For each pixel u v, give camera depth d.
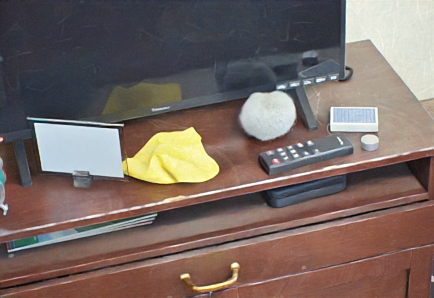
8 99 1.982
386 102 2.152
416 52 2.435
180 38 2.000
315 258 2.130
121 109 2.054
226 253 2.066
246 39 2.036
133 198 1.950
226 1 1.981
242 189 1.964
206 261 2.065
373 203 2.115
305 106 2.103
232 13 1.998
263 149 2.047
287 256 2.109
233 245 2.067
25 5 1.887
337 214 2.106
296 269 2.134
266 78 2.095
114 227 2.093
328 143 2.017
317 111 2.140
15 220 1.918
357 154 2.017
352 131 2.078
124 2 1.931
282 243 2.087
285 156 1.992
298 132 2.086
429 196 2.139
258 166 2.005
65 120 1.920
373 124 2.061
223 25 2.007
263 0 1.998
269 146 2.054
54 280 2.016
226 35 2.021
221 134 2.095
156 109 2.074
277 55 2.072
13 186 2.000
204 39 2.014
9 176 2.026
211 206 2.138
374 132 2.071
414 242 2.173
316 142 2.021
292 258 2.115
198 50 2.024
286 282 2.147
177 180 1.977
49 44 1.941
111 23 1.948
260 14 2.013
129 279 2.043
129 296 2.066
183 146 2.035
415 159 2.165
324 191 2.133
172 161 1.978
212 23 1.999
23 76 1.964
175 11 1.967
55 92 1.999
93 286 2.031
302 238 2.092
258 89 2.106
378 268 2.189
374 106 2.143
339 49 2.099
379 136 2.059
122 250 2.047
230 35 2.023
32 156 2.073
